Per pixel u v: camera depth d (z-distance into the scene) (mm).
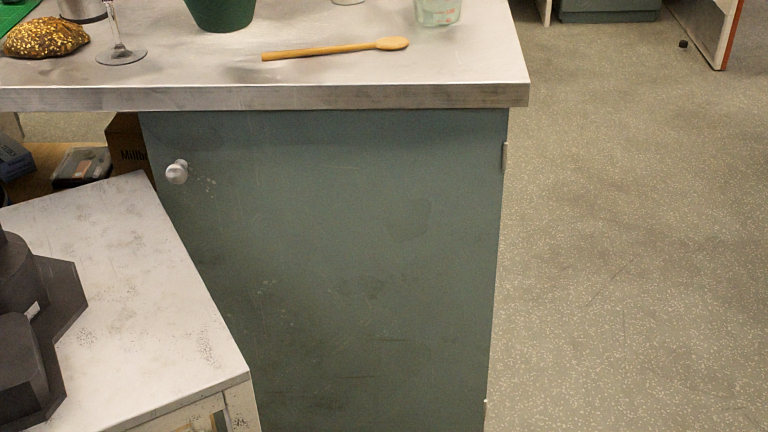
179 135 1101
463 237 1199
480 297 1274
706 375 1744
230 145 1109
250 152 1115
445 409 1449
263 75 1044
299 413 1468
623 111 2765
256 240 1214
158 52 1116
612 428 1631
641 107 2786
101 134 2730
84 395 798
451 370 1383
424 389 1416
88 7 1202
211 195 1163
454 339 1335
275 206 1172
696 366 1767
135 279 948
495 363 1790
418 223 1184
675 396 1697
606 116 2739
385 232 1197
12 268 844
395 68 1051
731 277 2015
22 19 1235
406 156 1111
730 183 2372
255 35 1158
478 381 1399
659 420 1645
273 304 1297
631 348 1818
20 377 750
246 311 1309
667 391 1709
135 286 937
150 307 905
